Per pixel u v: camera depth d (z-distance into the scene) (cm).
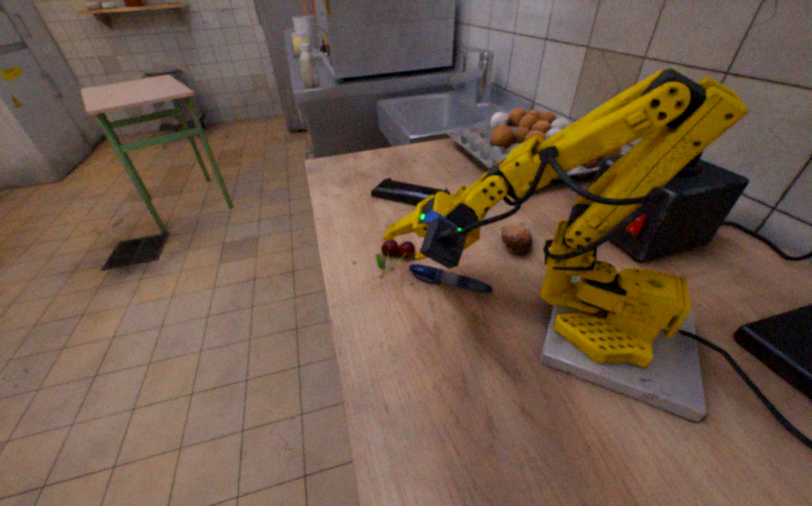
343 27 115.9
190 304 166.5
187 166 300.2
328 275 48.6
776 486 26.6
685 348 34.5
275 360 138.9
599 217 28.0
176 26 335.0
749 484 26.8
